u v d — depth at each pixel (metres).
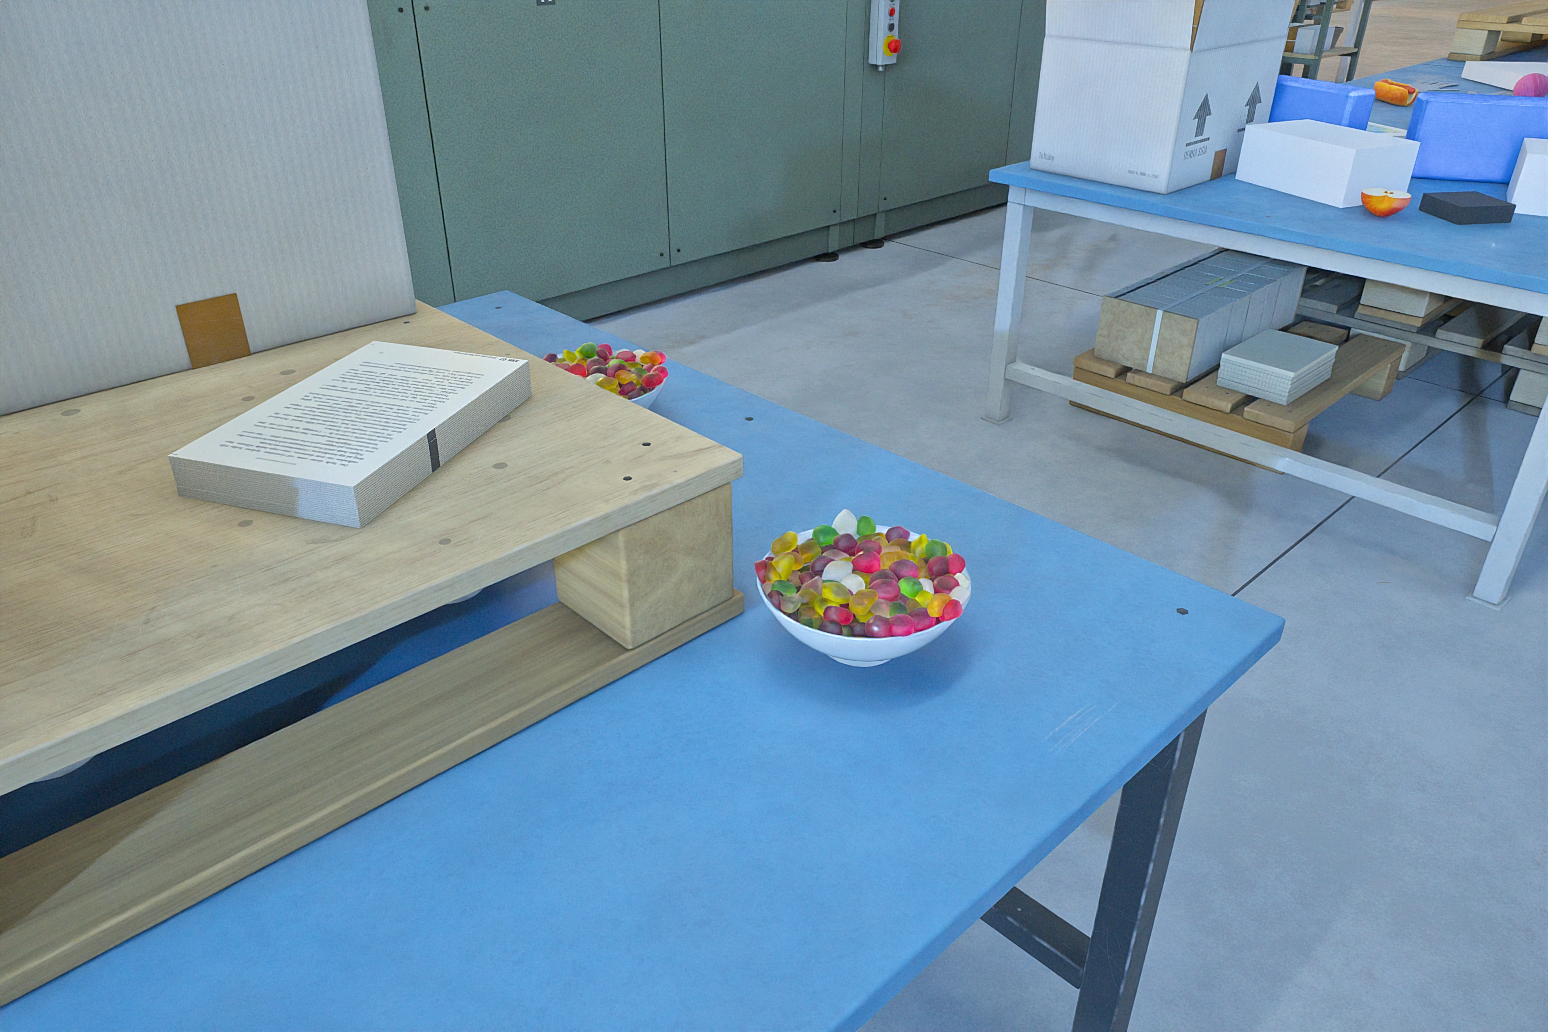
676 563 0.768
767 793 0.673
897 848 0.635
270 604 0.611
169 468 0.754
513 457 0.771
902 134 3.537
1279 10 2.066
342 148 0.931
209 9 0.826
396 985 0.554
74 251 0.821
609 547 0.736
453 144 2.494
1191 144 2.021
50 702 0.536
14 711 0.530
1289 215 1.895
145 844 0.612
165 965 0.564
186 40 0.823
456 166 2.518
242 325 0.925
